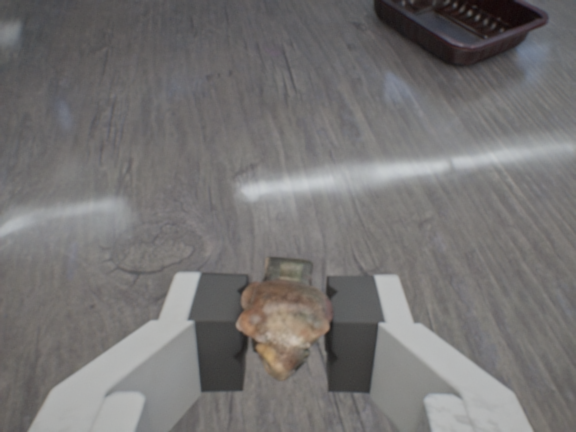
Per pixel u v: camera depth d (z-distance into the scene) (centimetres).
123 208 40.4
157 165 43.9
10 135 46.5
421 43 56.9
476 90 52.2
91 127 47.4
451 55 53.4
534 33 60.6
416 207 40.8
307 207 40.6
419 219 39.9
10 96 50.7
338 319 8.8
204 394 30.1
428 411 6.9
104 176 42.9
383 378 9.0
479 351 32.2
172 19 62.1
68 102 50.1
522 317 33.9
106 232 38.6
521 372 31.3
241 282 9.7
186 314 8.8
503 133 47.4
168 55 56.4
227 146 45.7
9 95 50.8
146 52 56.8
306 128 47.7
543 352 32.2
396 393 8.8
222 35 59.6
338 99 50.9
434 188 42.3
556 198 41.6
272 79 53.3
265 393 30.2
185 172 43.3
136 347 8.0
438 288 35.4
